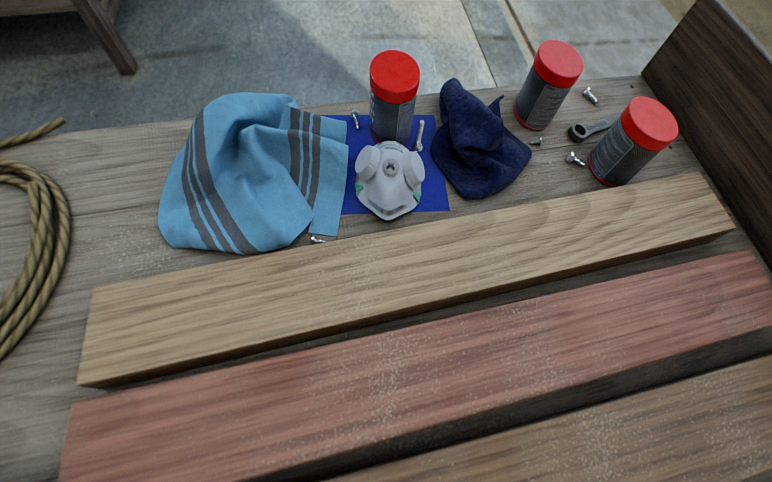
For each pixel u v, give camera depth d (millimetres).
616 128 454
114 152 444
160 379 336
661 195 448
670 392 338
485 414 351
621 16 1787
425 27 1577
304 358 320
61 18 1385
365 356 326
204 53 1369
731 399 341
